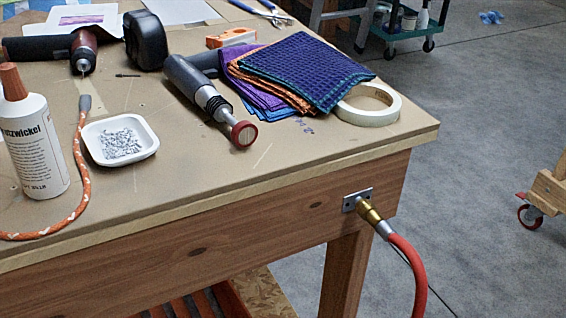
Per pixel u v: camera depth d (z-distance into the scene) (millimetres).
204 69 721
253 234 613
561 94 2693
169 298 605
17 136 451
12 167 546
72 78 725
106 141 583
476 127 2363
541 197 1667
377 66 2880
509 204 1900
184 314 1175
